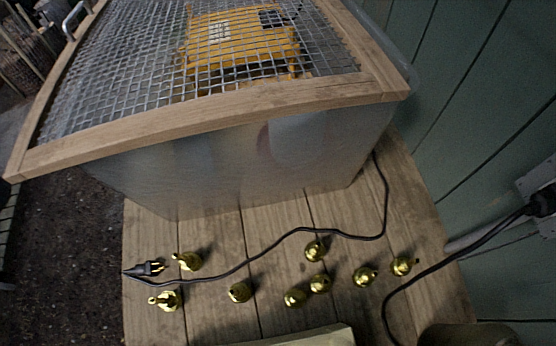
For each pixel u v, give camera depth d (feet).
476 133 0.988
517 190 0.799
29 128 0.678
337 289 1.233
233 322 1.171
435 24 1.046
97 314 3.564
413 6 1.157
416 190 1.477
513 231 0.836
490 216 0.972
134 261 1.329
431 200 1.439
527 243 0.761
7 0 7.828
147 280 1.277
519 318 0.783
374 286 1.226
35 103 0.746
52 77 0.821
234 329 1.153
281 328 1.151
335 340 0.911
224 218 1.447
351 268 1.281
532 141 0.692
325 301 1.207
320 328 1.077
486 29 0.761
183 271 1.303
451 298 1.151
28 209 4.605
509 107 0.768
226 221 1.438
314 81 0.678
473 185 1.068
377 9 1.522
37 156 0.610
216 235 1.399
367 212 1.428
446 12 0.943
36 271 3.891
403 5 1.238
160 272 1.300
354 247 1.335
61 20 7.880
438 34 1.052
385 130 1.707
